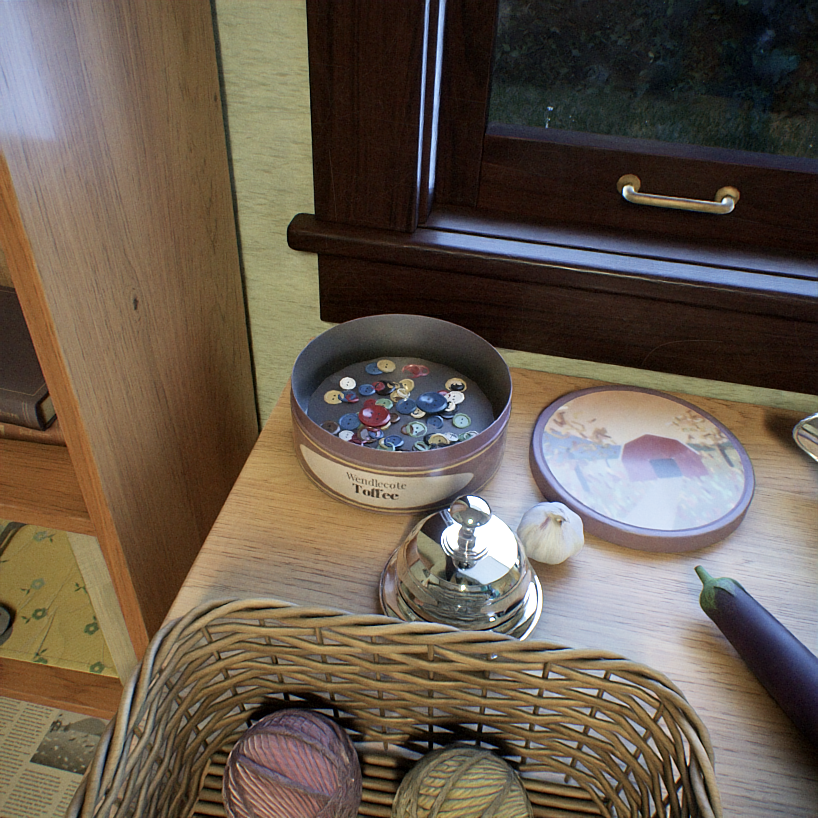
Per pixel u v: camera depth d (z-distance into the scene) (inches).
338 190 28.84
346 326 29.05
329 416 27.47
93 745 45.46
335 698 19.18
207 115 26.49
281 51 26.95
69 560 39.22
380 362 29.68
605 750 18.31
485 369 29.11
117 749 15.34
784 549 25.29
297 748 16.56
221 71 27.80
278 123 28.60
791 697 20.12
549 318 30.67
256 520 25.31
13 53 16.77
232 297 31.35
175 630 17.30
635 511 25.35
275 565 24.00
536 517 23.89
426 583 21.09
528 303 30.43
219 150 27.89
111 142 21.02
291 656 18.57
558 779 19.43
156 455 26.80
